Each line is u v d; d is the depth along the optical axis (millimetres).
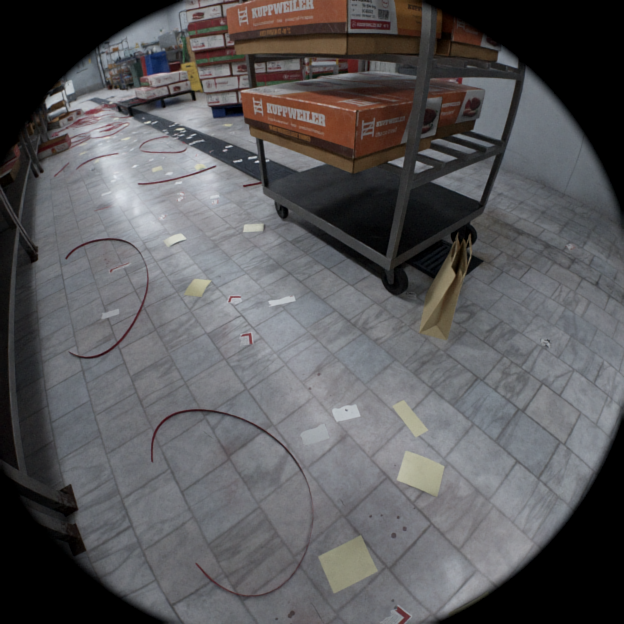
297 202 1326
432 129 895
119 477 746
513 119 978
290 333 1072
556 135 1654
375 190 1379
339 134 763
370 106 714
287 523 668
